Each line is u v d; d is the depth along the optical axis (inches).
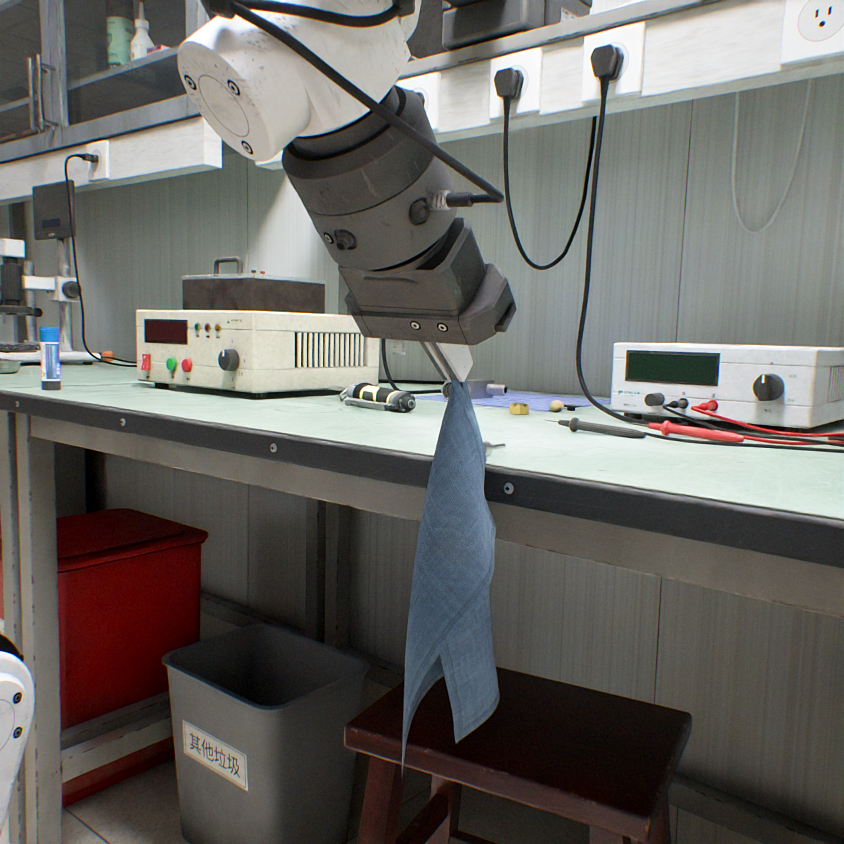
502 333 59.26
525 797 31.60
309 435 30.44
